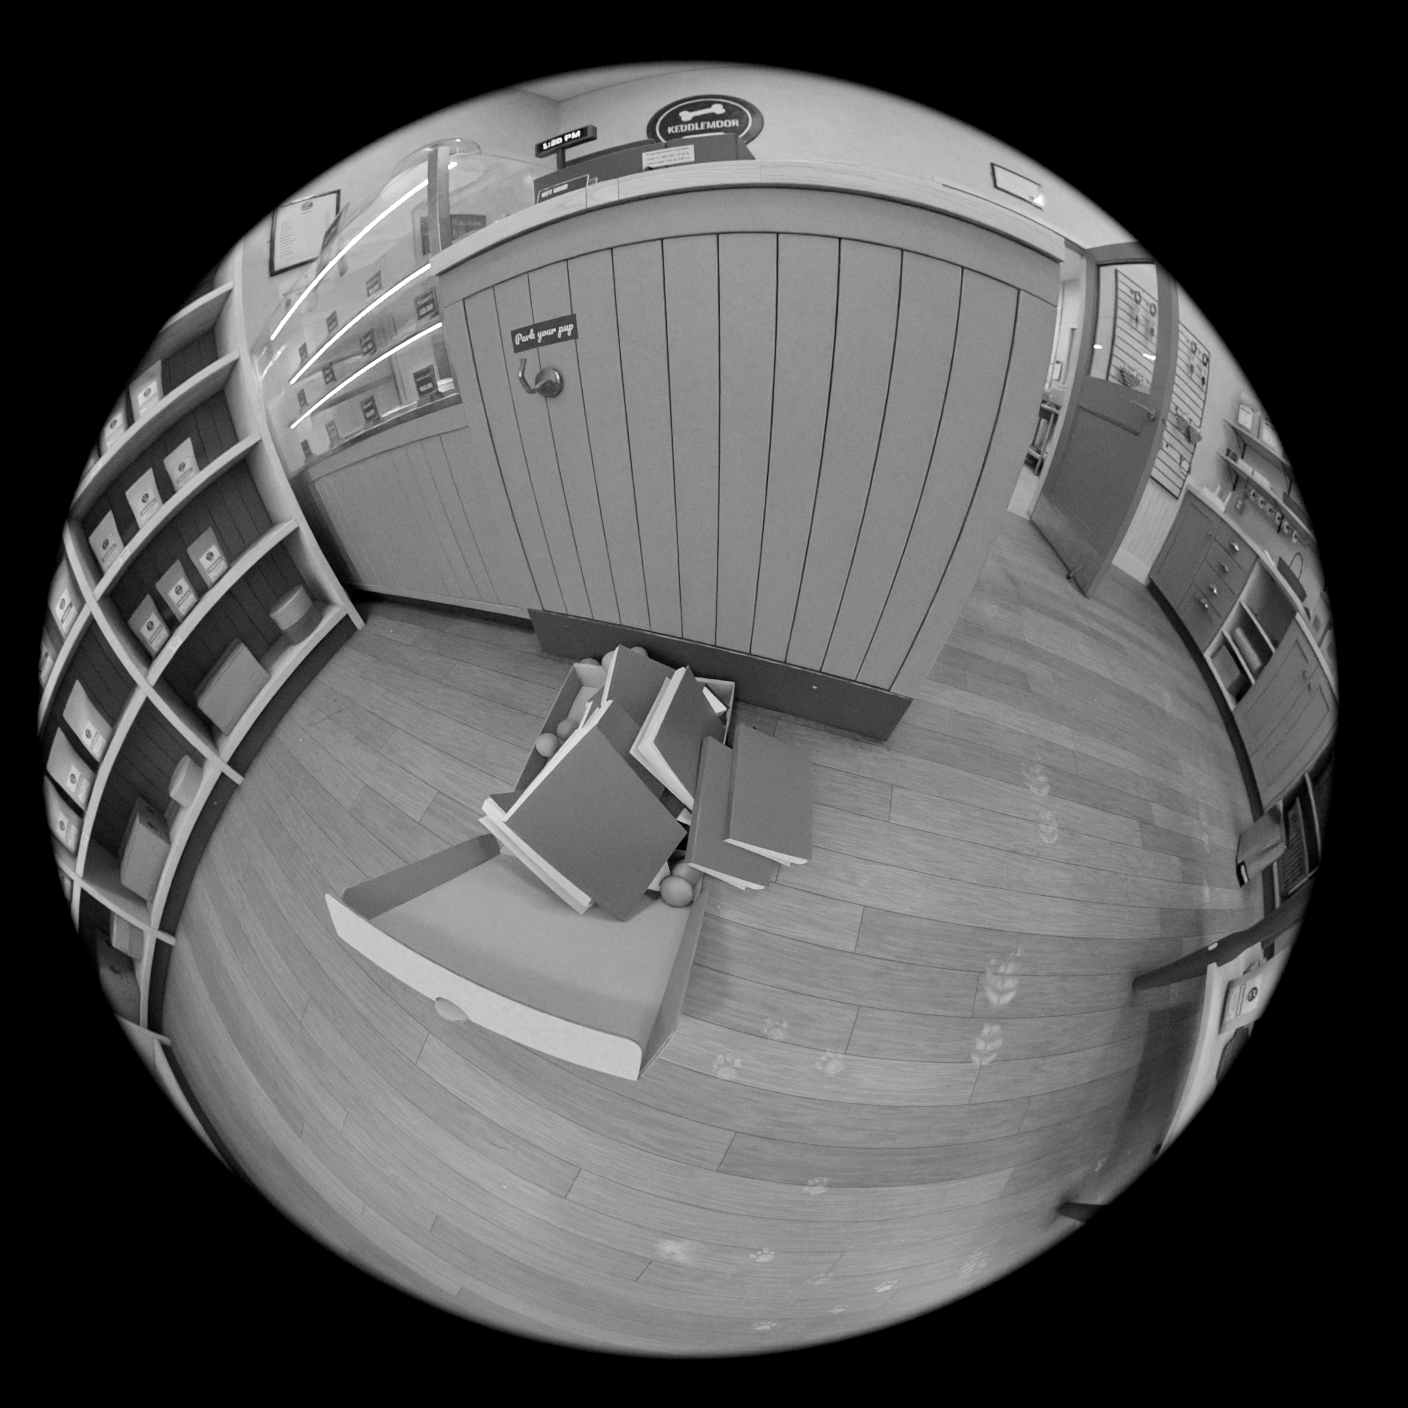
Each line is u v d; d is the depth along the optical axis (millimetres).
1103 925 426
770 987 489
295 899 517
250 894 491
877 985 472
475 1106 341
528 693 865
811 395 351
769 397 370
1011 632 979
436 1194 185
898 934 519
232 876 504
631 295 297
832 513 462
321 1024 361
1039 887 519
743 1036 443
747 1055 424
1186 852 432
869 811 662
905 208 110
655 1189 271
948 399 285
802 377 336
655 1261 153
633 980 343
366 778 722
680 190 156
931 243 137
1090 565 1103
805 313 271
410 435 545
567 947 381
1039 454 2731
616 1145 325
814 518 478
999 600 1087
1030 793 647
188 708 570
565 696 800
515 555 721
